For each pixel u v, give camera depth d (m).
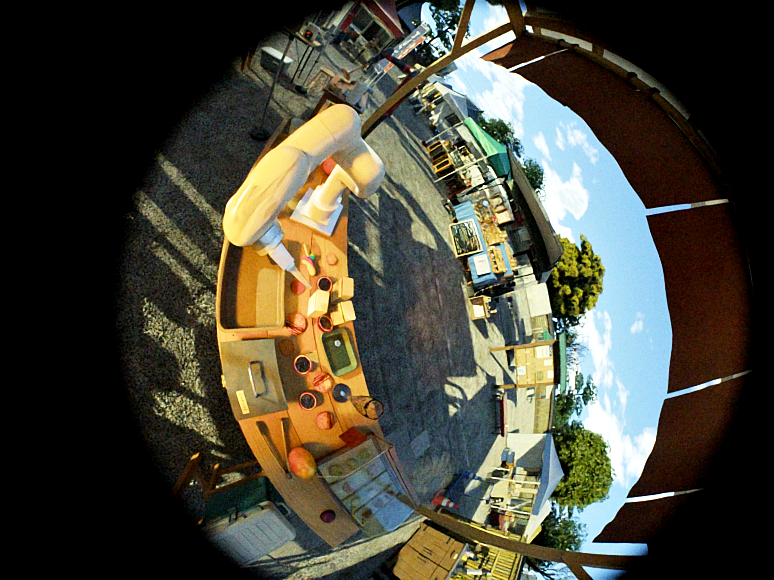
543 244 2.840
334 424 0.438
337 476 0.270
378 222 1.932
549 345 3.512
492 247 3.736
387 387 1.659
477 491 2.817
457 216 3.864
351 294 0.498
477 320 4.122
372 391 1.481
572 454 9.121
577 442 9.359
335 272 0.575
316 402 0.393
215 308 0.471
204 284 0.400
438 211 3.511
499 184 3.129
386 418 1.517
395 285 2.034
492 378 4.508
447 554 0.632
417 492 1.440
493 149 2.752
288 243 0.410
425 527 1.103
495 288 5.243
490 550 0.692
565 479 7.289
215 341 0.454
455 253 3.769
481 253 3.593
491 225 3.693
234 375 0.186
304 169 0.130
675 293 0.095
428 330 2.422
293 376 0.376
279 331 0.369
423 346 2.262
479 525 1.196
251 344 0.243
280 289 0.360
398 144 2.642
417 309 2.307
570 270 14.986
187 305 0.293
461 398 2.863
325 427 0.398
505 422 3.853
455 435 2.488
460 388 2.887
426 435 1.915
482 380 3.828
